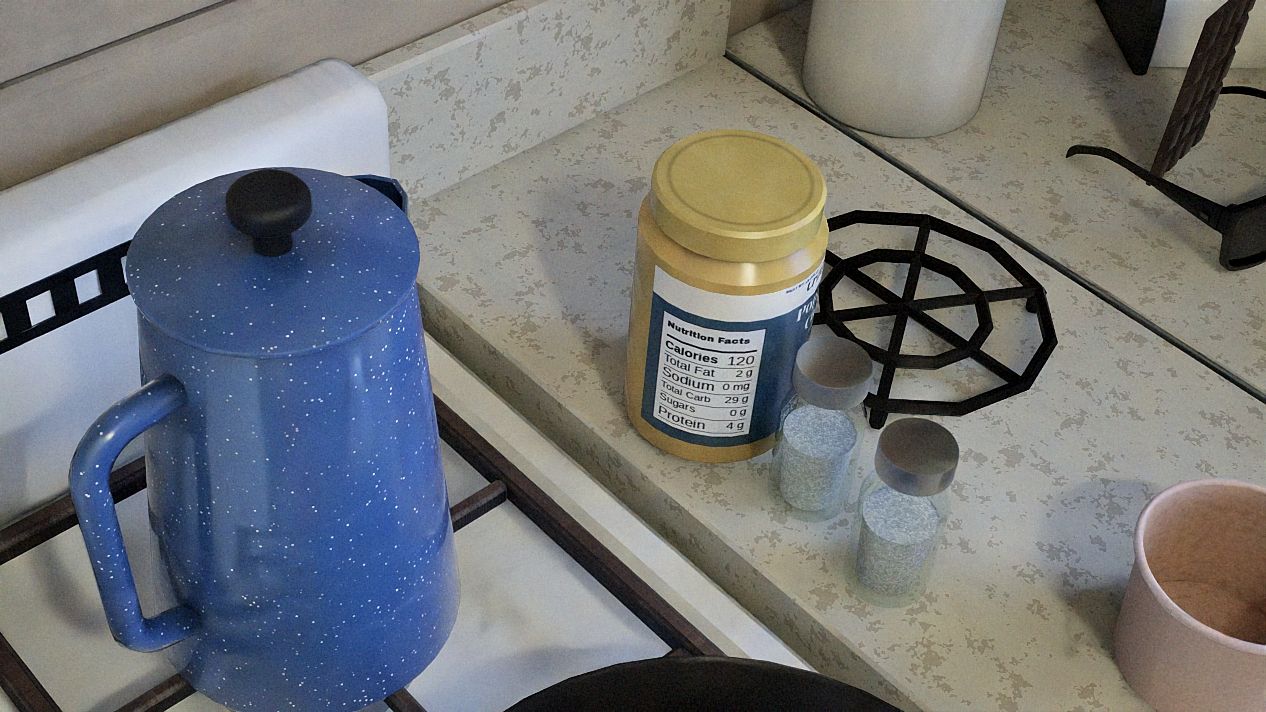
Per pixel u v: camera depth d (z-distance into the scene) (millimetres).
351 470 634
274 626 674
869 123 1060
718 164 784
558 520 805
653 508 854
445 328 939
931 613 792
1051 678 769
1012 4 1192
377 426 632
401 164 956
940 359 893
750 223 754
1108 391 910
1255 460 879
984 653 777
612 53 1033
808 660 808
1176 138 1028
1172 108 1111
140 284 604
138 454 861
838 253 979
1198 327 953
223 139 798
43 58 777
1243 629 786
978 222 1009
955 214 1013
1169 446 882
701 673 691
